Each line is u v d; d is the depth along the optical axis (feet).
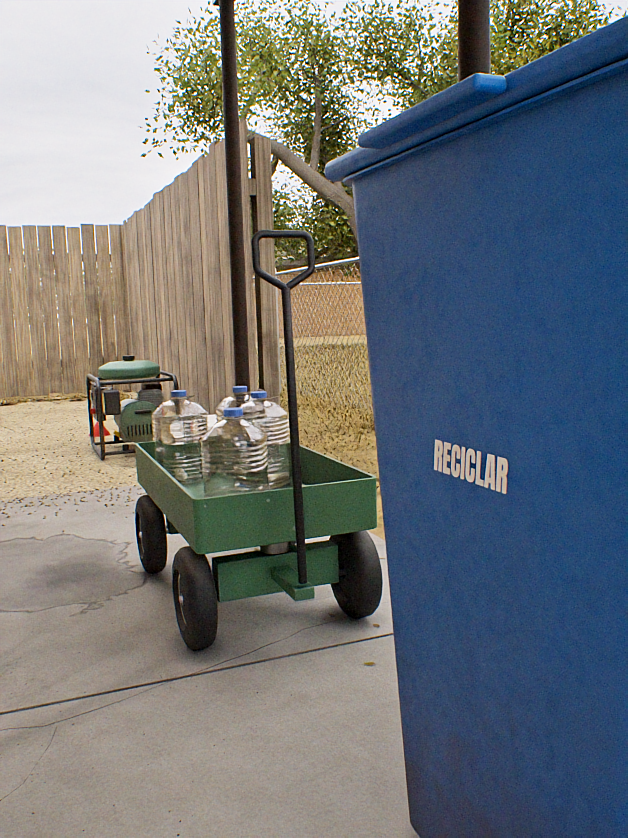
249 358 13.359
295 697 5.186
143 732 4.796
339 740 4.642
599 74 1.851
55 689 5.391
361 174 3.136
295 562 6.193
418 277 2.871
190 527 5.662
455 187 2.561
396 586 3.418
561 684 2.383
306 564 5.640
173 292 18.852
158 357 21.583
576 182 2.027
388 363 3.197
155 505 7.588
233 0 11.549
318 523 5.864
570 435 2.190
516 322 2.353
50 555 8.507
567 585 2.292
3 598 7.212
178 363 18.977
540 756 2.541
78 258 25.854
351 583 6.373
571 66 1.906
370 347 3.338
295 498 5.581
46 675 5.610
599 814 2.288
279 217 62.532
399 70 47.649
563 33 45.482
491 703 2.790
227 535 5.596
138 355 24.862
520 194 2.250
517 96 2.129
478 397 2.605
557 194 2.102
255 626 6.398
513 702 2.652
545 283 2.202
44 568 8.063
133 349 25.834
